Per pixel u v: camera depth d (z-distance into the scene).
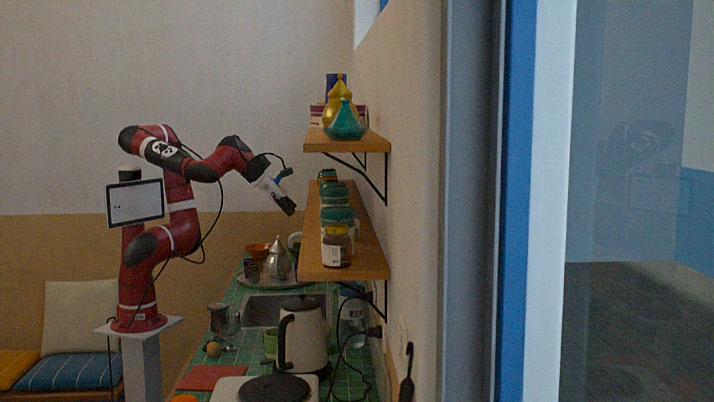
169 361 3.582
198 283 3.521
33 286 3.475
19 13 3.252
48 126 3.347
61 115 3.341
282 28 3.331
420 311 1.082
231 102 3.377
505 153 1.010
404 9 1.201
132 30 3.293
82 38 3.287
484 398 1.081
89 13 3.269
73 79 3.316
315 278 1.500
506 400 1.065
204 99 3.367
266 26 3.325
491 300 1.027
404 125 1.225
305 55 3.359
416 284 1.097
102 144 3.376
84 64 3.307
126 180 2.361
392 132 1.435
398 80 1.310
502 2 0.947
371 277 1.507
